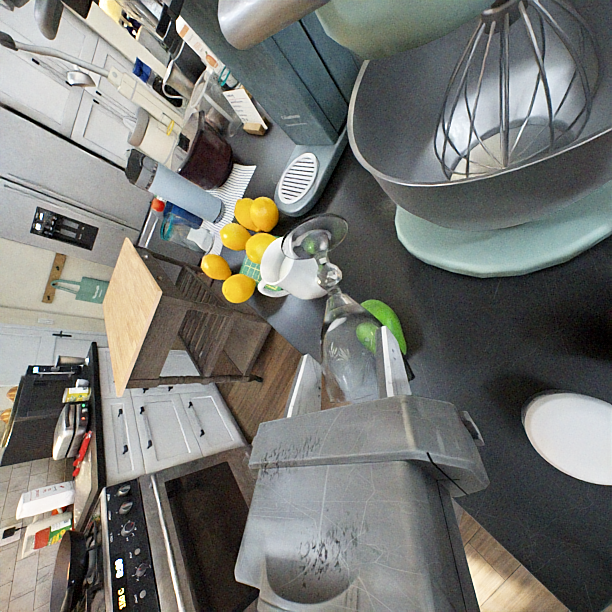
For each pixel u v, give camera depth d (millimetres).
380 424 95
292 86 350
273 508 103
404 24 92
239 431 1852
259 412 1771
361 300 372
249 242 470
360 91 211
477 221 178
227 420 1784
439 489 92
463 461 81
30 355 2172
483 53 224
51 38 250
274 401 1693
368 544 75
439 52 226
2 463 1353
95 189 2004
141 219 2296
